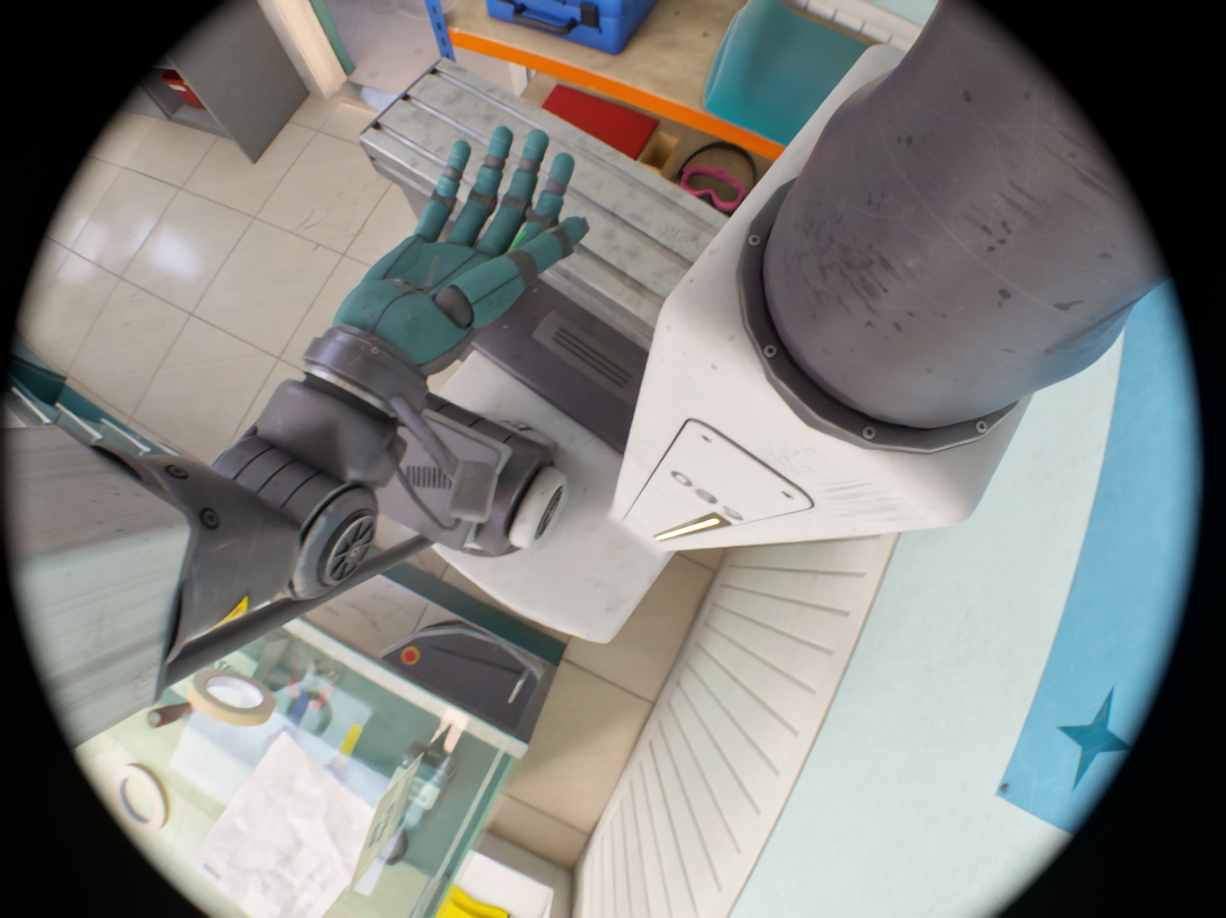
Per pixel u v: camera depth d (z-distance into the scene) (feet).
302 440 0.789
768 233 0.352
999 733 1.265
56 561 0.337
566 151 1.296
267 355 5.912
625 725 5.214
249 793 2.238
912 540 2.188
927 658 1.727
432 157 1.314
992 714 1.324
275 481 0.752
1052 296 0.168
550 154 1.294
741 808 2.475
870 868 1.447
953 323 0.211
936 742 1.481
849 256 0.236
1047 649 1.244
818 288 0.271
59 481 0.409
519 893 4.505
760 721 2.795
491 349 2.089
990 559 1.643
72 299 6.097
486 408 2.080
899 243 0.203
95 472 0.456
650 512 1.183
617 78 3.024
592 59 3.053
